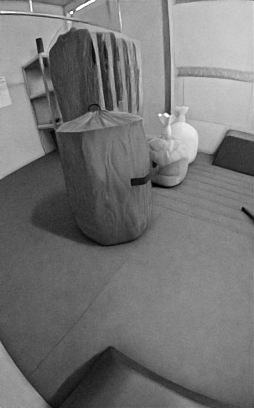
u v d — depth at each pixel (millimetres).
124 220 587
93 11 1002
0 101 1099
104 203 530
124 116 468
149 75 1278
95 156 439
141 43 1092
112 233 620
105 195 513
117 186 501
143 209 622
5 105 1157
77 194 544
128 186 511
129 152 460
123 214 569
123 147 441
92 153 434
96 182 484
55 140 1668
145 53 1145
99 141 417
